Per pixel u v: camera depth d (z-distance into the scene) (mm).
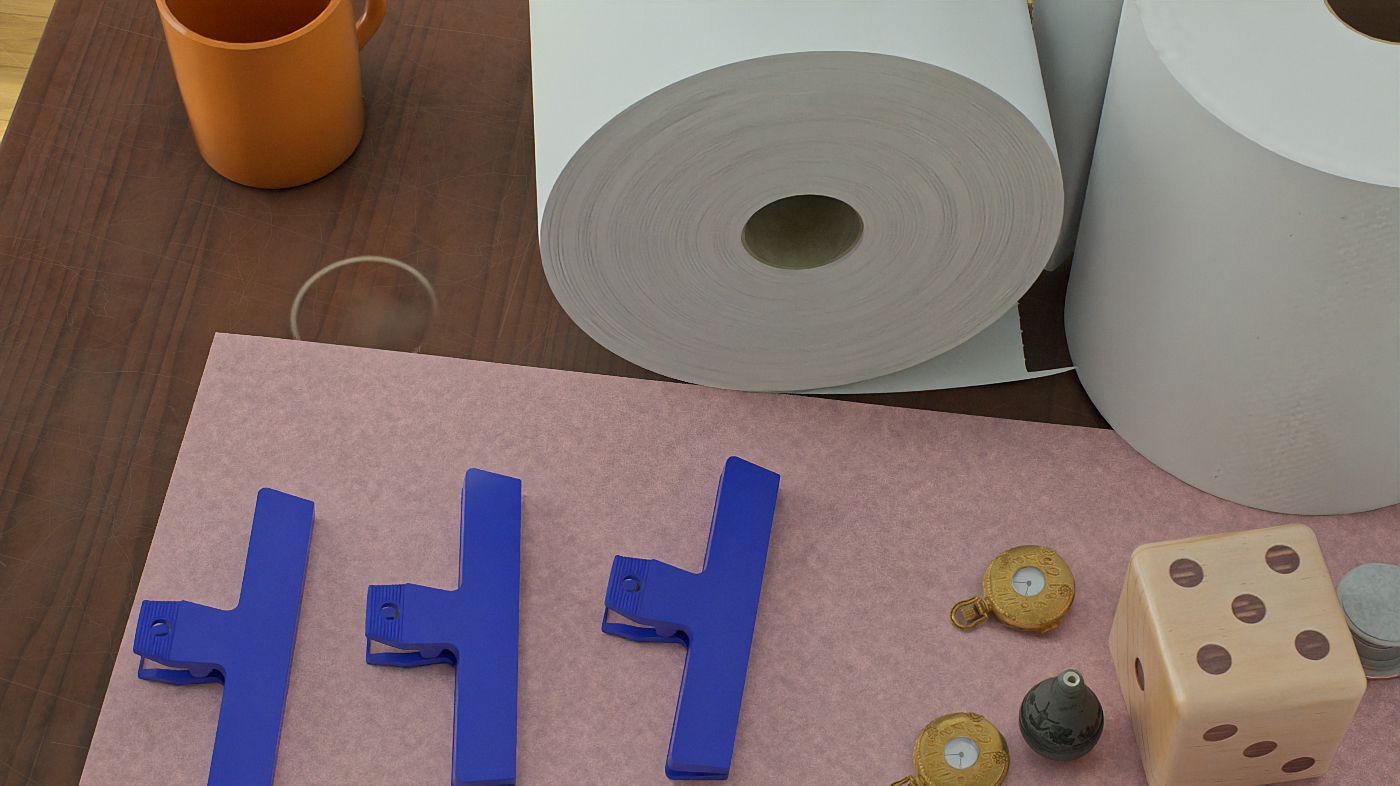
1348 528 1020
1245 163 883
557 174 938
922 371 1067
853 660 984
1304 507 1018
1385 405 962
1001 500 1027
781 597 1000
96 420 1052
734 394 1057
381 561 1009
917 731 966
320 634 989
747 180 947
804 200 1013
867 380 1064
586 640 988
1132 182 951
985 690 976
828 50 893
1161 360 990
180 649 962
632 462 1037
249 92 1066
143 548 1016
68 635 992
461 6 1189
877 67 902
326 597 999
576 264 979
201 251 1103
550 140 954
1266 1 914
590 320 1008
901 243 983
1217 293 939
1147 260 963
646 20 925
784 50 893
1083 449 1041
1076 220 1083
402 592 976
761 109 915
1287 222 892
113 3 1189
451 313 1085
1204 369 974
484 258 1102
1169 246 945
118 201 1119
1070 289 1064
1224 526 1020
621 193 947
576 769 956
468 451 1040
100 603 1001
